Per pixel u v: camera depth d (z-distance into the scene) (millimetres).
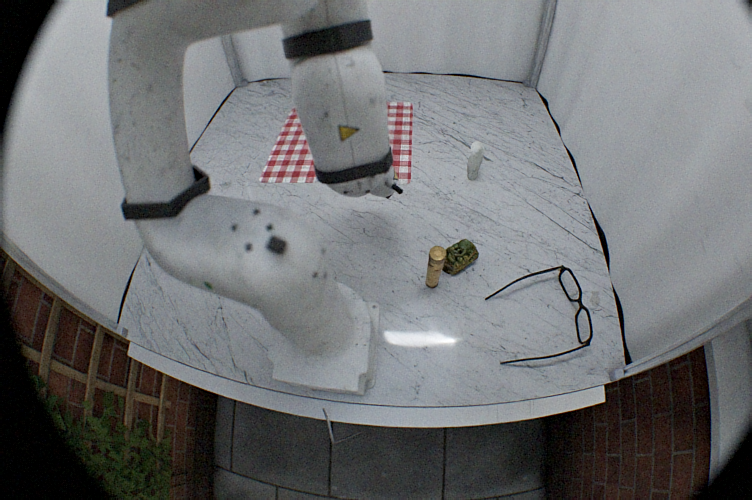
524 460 906
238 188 586
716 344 303
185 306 430
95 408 364
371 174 298
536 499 775
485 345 413
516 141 673
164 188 190
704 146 242
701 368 342
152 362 360
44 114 192
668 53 271
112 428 395
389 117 712
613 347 392
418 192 579
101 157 359
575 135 626
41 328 264
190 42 144
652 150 363
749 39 115
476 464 918
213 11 113
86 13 210
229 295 196
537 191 585
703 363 341
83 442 250
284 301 198
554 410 347
